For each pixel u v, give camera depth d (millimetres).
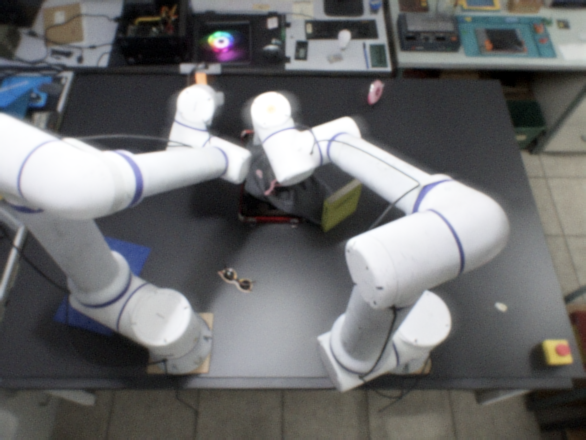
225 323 1524
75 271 1075
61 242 966
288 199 1669
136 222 1698
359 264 715
